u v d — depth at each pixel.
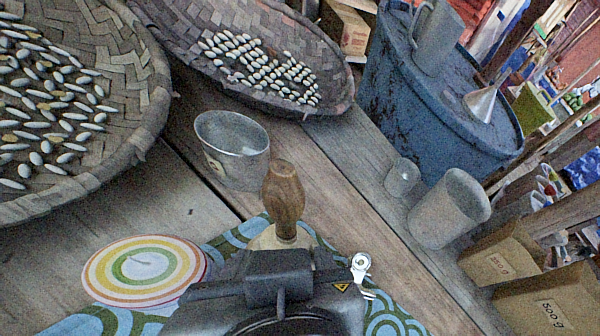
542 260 0.325
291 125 0.312
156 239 0.129
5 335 0.131
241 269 0.152
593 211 0.327
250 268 0.100
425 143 0.497
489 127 0.573
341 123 0.372
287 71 0.348
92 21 0.209
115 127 0.199
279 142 0.290
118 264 0.117
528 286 0.355
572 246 2.128
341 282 0.138
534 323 0.358
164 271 0.125
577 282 0.277
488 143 0.475
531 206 0.959
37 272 0.146
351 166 0.345
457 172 0.322
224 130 0.218
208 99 0.260
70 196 0.139
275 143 0.286
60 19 0.205
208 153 0.197
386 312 0.273
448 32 0.408
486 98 0.507
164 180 0.205
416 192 0.411
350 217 0.305
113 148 0.192
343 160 0.341
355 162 0.353
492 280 0.368
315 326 0.088
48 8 0.202
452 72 0.588
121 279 0.115
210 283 0.116
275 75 0.321
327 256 0.196
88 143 0.184
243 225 0.224
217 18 0.305
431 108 0.427
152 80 0.216
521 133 0.680
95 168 0.147
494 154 0.507
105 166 0.150
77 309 0.149
